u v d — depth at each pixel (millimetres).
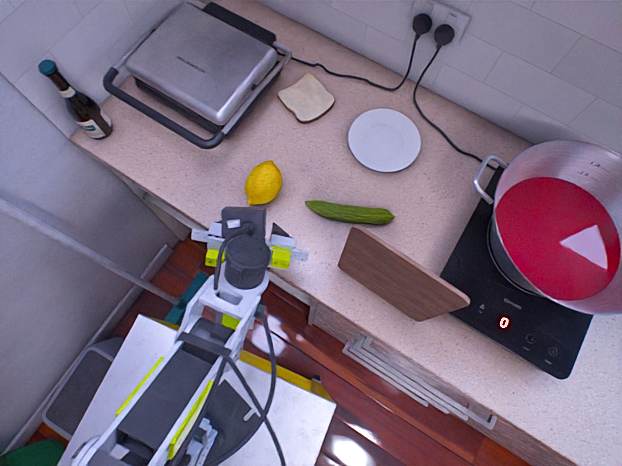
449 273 787
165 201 899
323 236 873
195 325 530
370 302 828
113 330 1665
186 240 1798
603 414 763
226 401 773
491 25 768
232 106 860
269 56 897
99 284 1414
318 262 854
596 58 706
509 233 757
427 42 886
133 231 1427
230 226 616
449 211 897
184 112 924
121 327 1670
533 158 750
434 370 786
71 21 791
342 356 1646
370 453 1530
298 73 1014
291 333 1673
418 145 931
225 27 919
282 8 1055
